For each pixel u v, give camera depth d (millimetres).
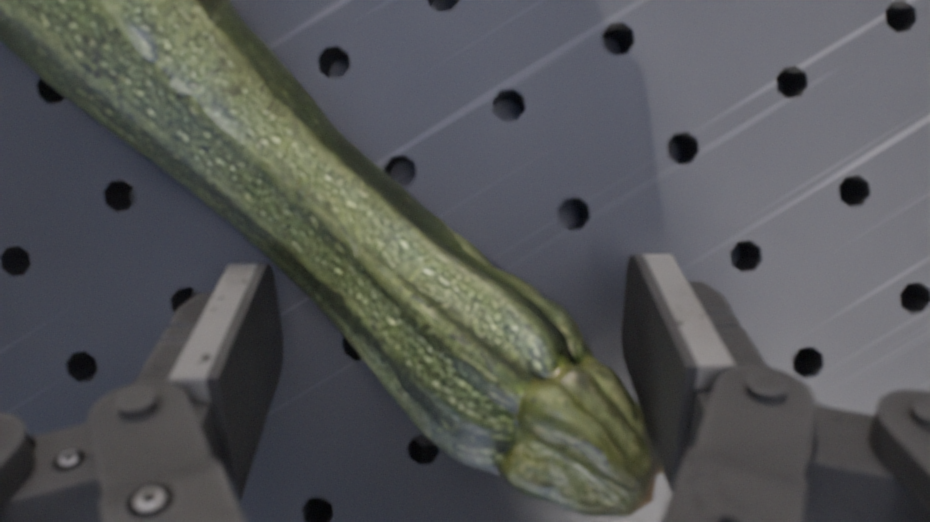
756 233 158
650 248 159
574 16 156
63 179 158
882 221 158
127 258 159
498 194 158
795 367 169
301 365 160
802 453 90
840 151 157
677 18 156
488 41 156
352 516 162
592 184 158
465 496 161
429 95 157
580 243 158
